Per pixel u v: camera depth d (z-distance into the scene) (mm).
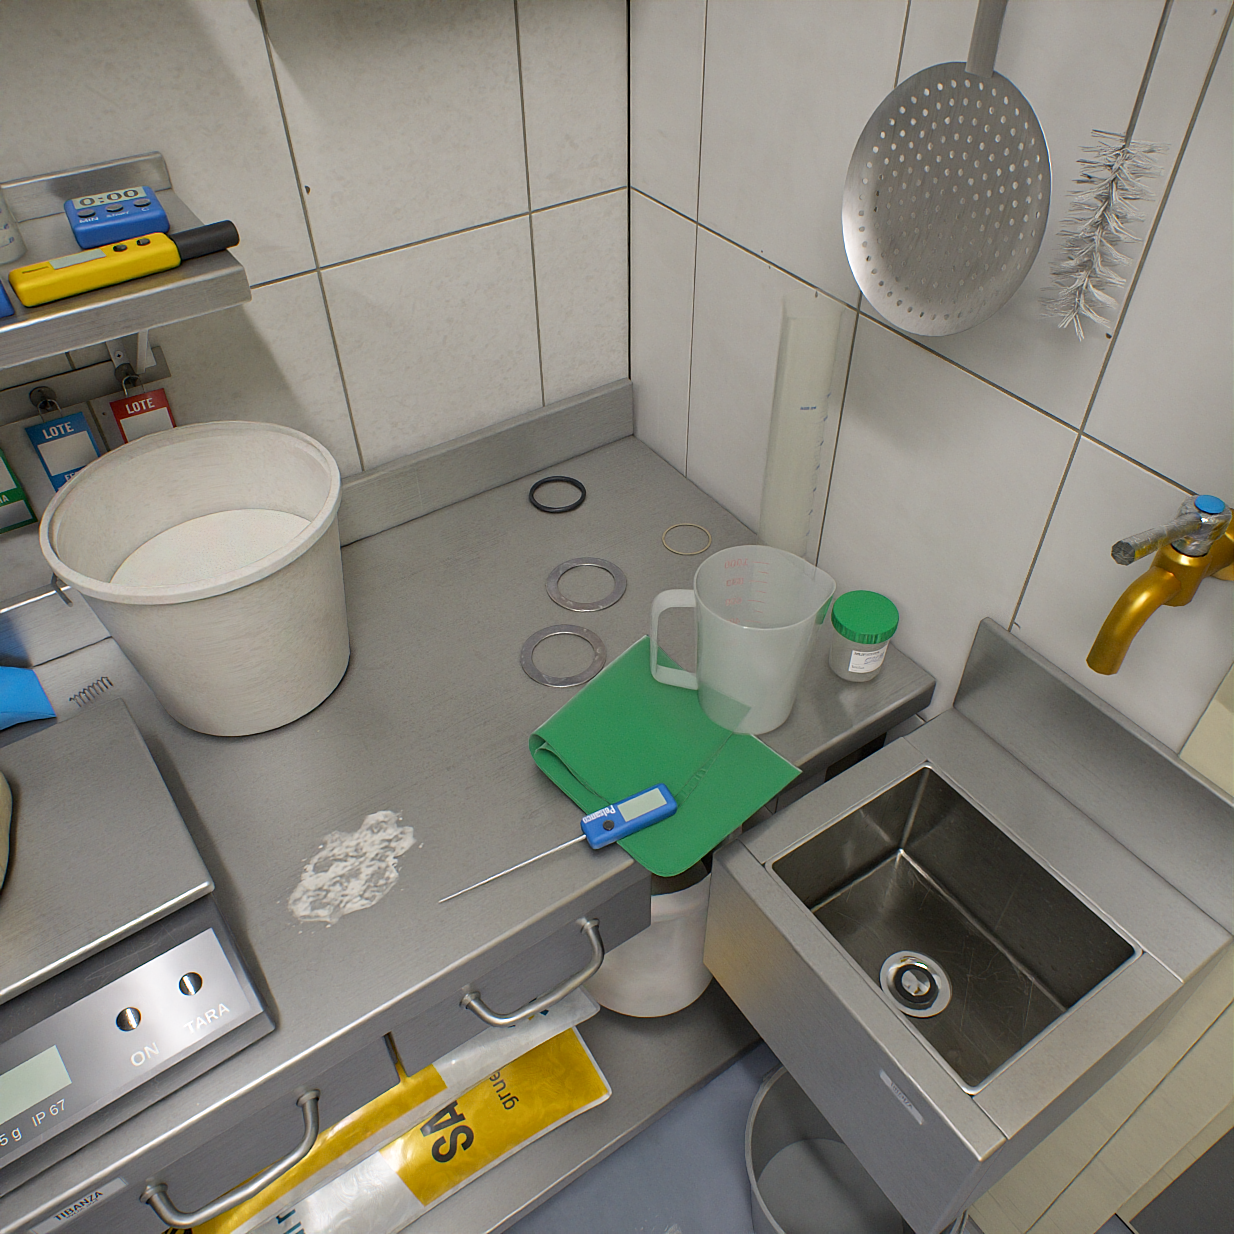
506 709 993
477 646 1057
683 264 1126
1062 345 762
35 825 775
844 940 984
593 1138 1380
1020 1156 866
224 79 863
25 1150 660
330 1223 1246
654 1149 1519
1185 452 713
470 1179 1318
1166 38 617
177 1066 704
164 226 800
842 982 806
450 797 917
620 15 1030
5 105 788
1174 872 857
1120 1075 1036
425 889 849
